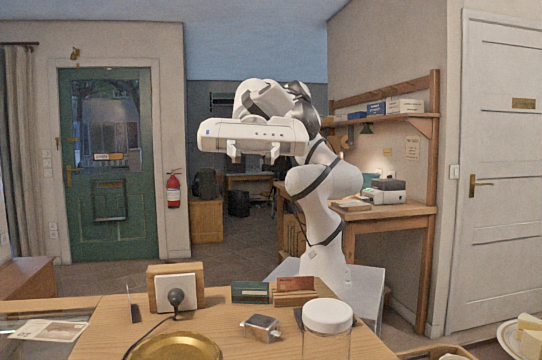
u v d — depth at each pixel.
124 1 2.749
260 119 0.611
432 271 1.966
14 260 2.222
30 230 3.063
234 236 4.443
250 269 3.257
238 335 0.587
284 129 0.602
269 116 0.653
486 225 1.984
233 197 5.603
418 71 2.024
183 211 3.550
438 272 1.922
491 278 2.048
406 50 2.126
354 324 0.601
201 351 0.530
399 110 1.915
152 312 0.667
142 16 3.115
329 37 3.325
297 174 0.938
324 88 7.102
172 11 3.030
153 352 0.525
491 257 2.026
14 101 2.961
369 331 0.587
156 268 0.675
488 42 1.838
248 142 0.582
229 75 6.158
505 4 1.819
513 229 2.024
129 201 3.426
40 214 3.142
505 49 1.871
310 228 0.993
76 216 3.322
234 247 3.967
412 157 2.134
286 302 0.691
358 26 2.730
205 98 6.604
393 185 1.996
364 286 0.996
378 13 2.417
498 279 2.064
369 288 0.980
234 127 0.595
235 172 6.161
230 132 0.577
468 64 1.792
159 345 0.541
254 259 3.543
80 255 3.372
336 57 3.195
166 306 0.662
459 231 1.905
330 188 0.954
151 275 0.656
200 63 5.154
